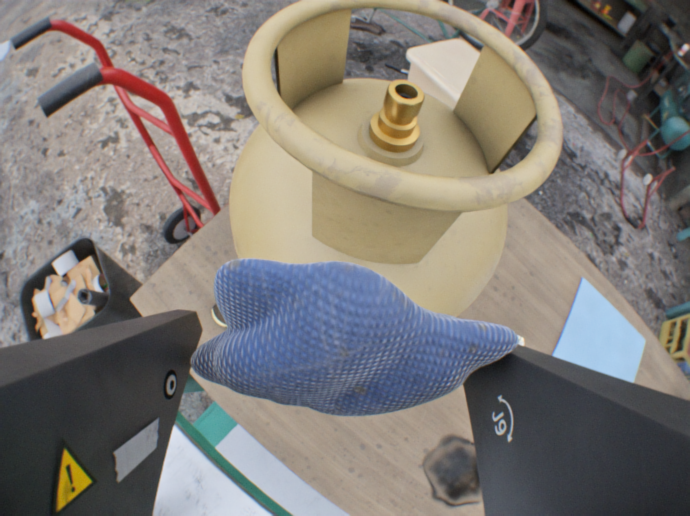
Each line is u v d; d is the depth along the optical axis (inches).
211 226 17.03
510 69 7.33
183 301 15.47
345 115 9.10
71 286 32.49
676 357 46.36
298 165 8.65
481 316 16.33
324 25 7.81
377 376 2.77
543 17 48.03
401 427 14.10
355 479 13.06
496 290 16.91
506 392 2.74
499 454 2.59
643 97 89.75
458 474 13.28
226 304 2.94
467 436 14.03
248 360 2.78
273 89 5.47
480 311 16.42
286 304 2.70
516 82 7.32
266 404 14.08
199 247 16.55
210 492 11.29
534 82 6.44
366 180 4.88
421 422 14.23
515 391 2.59
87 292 29.17
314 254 8.36
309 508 31.83
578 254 18.24
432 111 9.65
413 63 49.19
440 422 14.26
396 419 14.23
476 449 3.05
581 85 87.26
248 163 9.59
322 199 6.34
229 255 16.53
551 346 15.93
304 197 8.41
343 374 2.65
